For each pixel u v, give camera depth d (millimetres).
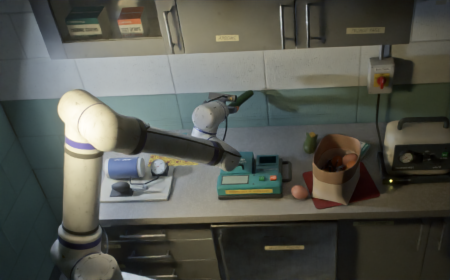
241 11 1976
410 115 2673
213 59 2485
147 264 2566
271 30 2024
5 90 2626
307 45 2016
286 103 2641
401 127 2248
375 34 2026
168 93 2619
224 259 2400
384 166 2421
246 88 2588
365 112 2667
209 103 2243
